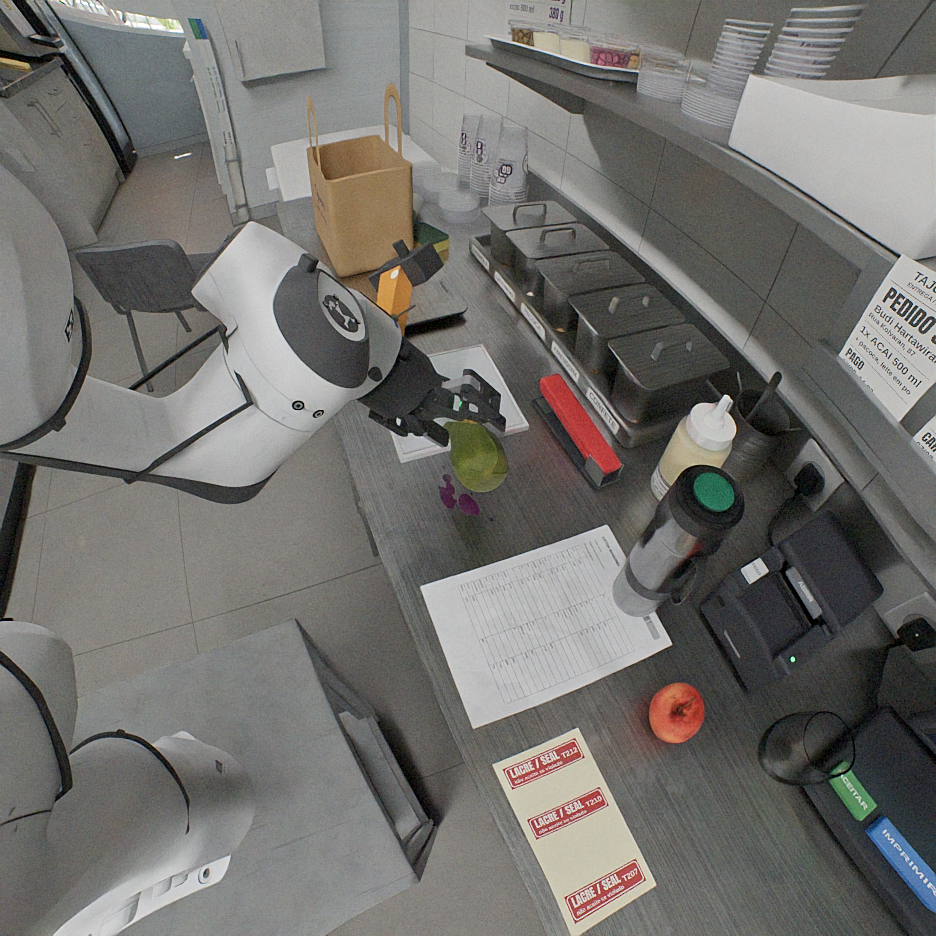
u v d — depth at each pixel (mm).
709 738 482
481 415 526
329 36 2182
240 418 306
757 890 382
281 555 1555
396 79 2560
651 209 826
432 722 1277
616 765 468
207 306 340
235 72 2005
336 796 506
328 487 1724
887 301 266
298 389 302
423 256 505
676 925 365
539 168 1113
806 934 369
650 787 450
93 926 406
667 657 546
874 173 258
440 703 508
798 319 617
